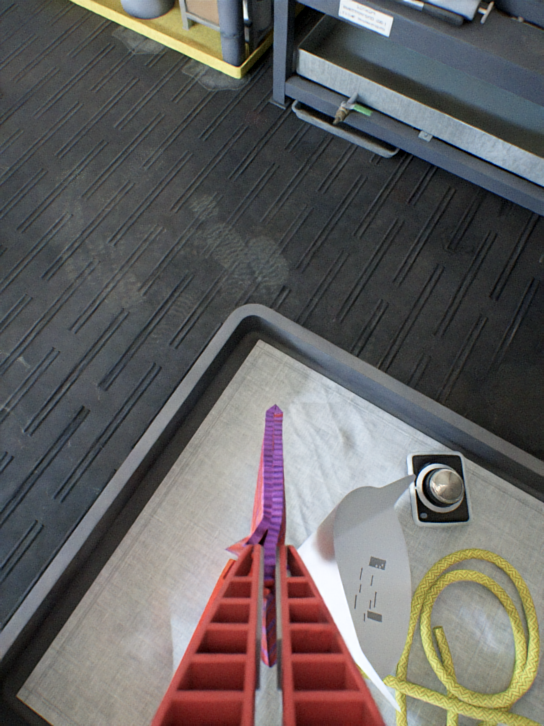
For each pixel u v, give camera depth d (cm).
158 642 43.9
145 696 42.4
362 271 149.4
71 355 138.1
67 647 43.6
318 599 11.7
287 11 141.1
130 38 183.2
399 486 45.7
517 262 151.6
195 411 51.5
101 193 157.9
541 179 147.8
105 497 44.0
